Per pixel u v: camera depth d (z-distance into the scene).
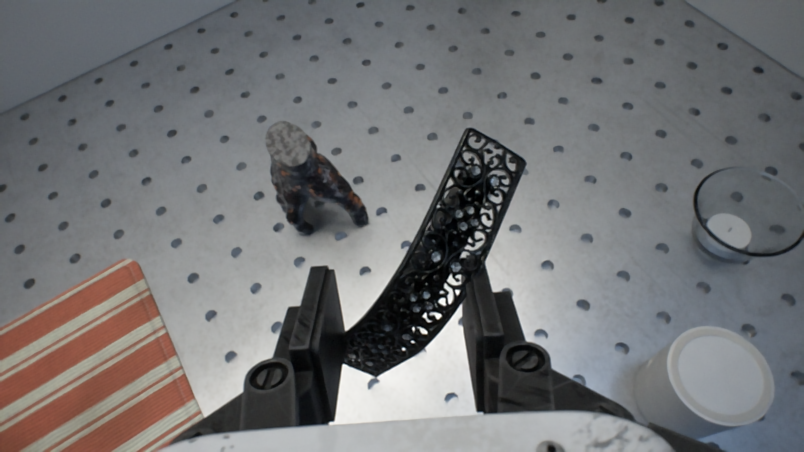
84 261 0.559
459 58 0.651
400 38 0.678
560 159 0.564
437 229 0.159
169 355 0.497
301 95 0.646
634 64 0.619
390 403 0.459
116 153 0.629
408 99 0.626
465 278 0.150
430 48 0.664
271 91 0.654
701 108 0.579
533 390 0.115
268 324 0.505
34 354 0.511
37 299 0.542
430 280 0.151
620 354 0.472
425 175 0.571
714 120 0.570
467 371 0.466
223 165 0.604
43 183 0.617
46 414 0.481
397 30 0.685
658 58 0.620
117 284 0.539
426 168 0.575
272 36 0.703
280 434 0.092
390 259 0.526
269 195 0.578
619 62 0.623
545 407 0.110
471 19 0.682
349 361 0.182
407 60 0.657
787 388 0.435
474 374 0.141
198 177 0.599
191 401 0.474
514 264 0.511
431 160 0.580
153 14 0.695
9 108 0.680
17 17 0.611
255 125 0.629
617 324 0.473
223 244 0.553
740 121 0.566
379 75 0.650
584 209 0.533
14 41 0.627
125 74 0.694
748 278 0.482
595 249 0.510
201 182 0.596
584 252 0.510
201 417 0.466
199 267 0.543
